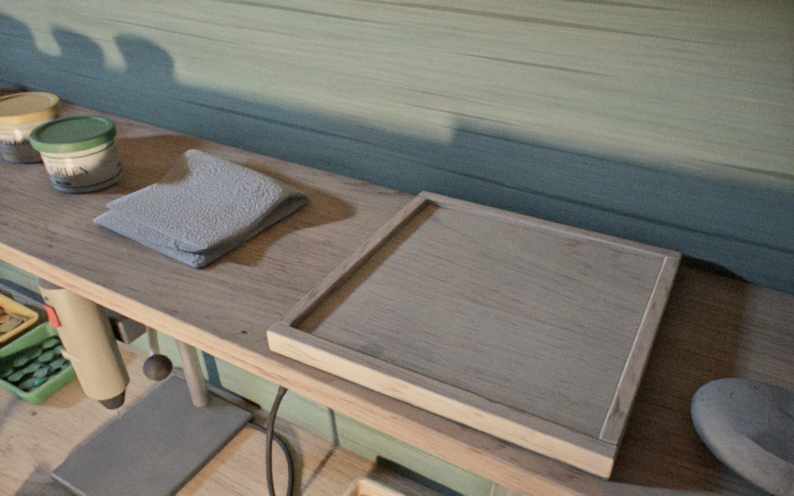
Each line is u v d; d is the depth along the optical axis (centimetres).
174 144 63.4
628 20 39.0
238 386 88.2
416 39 46.9
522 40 43.0
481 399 32.5
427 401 33.5
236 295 42.6
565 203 47.7
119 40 63.4
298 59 53.4
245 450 82.2
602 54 40.8
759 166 39.6
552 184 47.5
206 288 43.2
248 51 55.7
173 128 66.3
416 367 35.1
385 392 34.8
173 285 43.5
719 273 44.5
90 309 63.9
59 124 55.4
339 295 40.6
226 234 47.1
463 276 42.4
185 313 41.0
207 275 44.5
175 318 40.6
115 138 64.6
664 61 39.2
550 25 41.5
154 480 76.8
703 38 37.5
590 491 29.8
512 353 36.1
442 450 33.3
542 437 30.8
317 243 48.0
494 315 38.9
